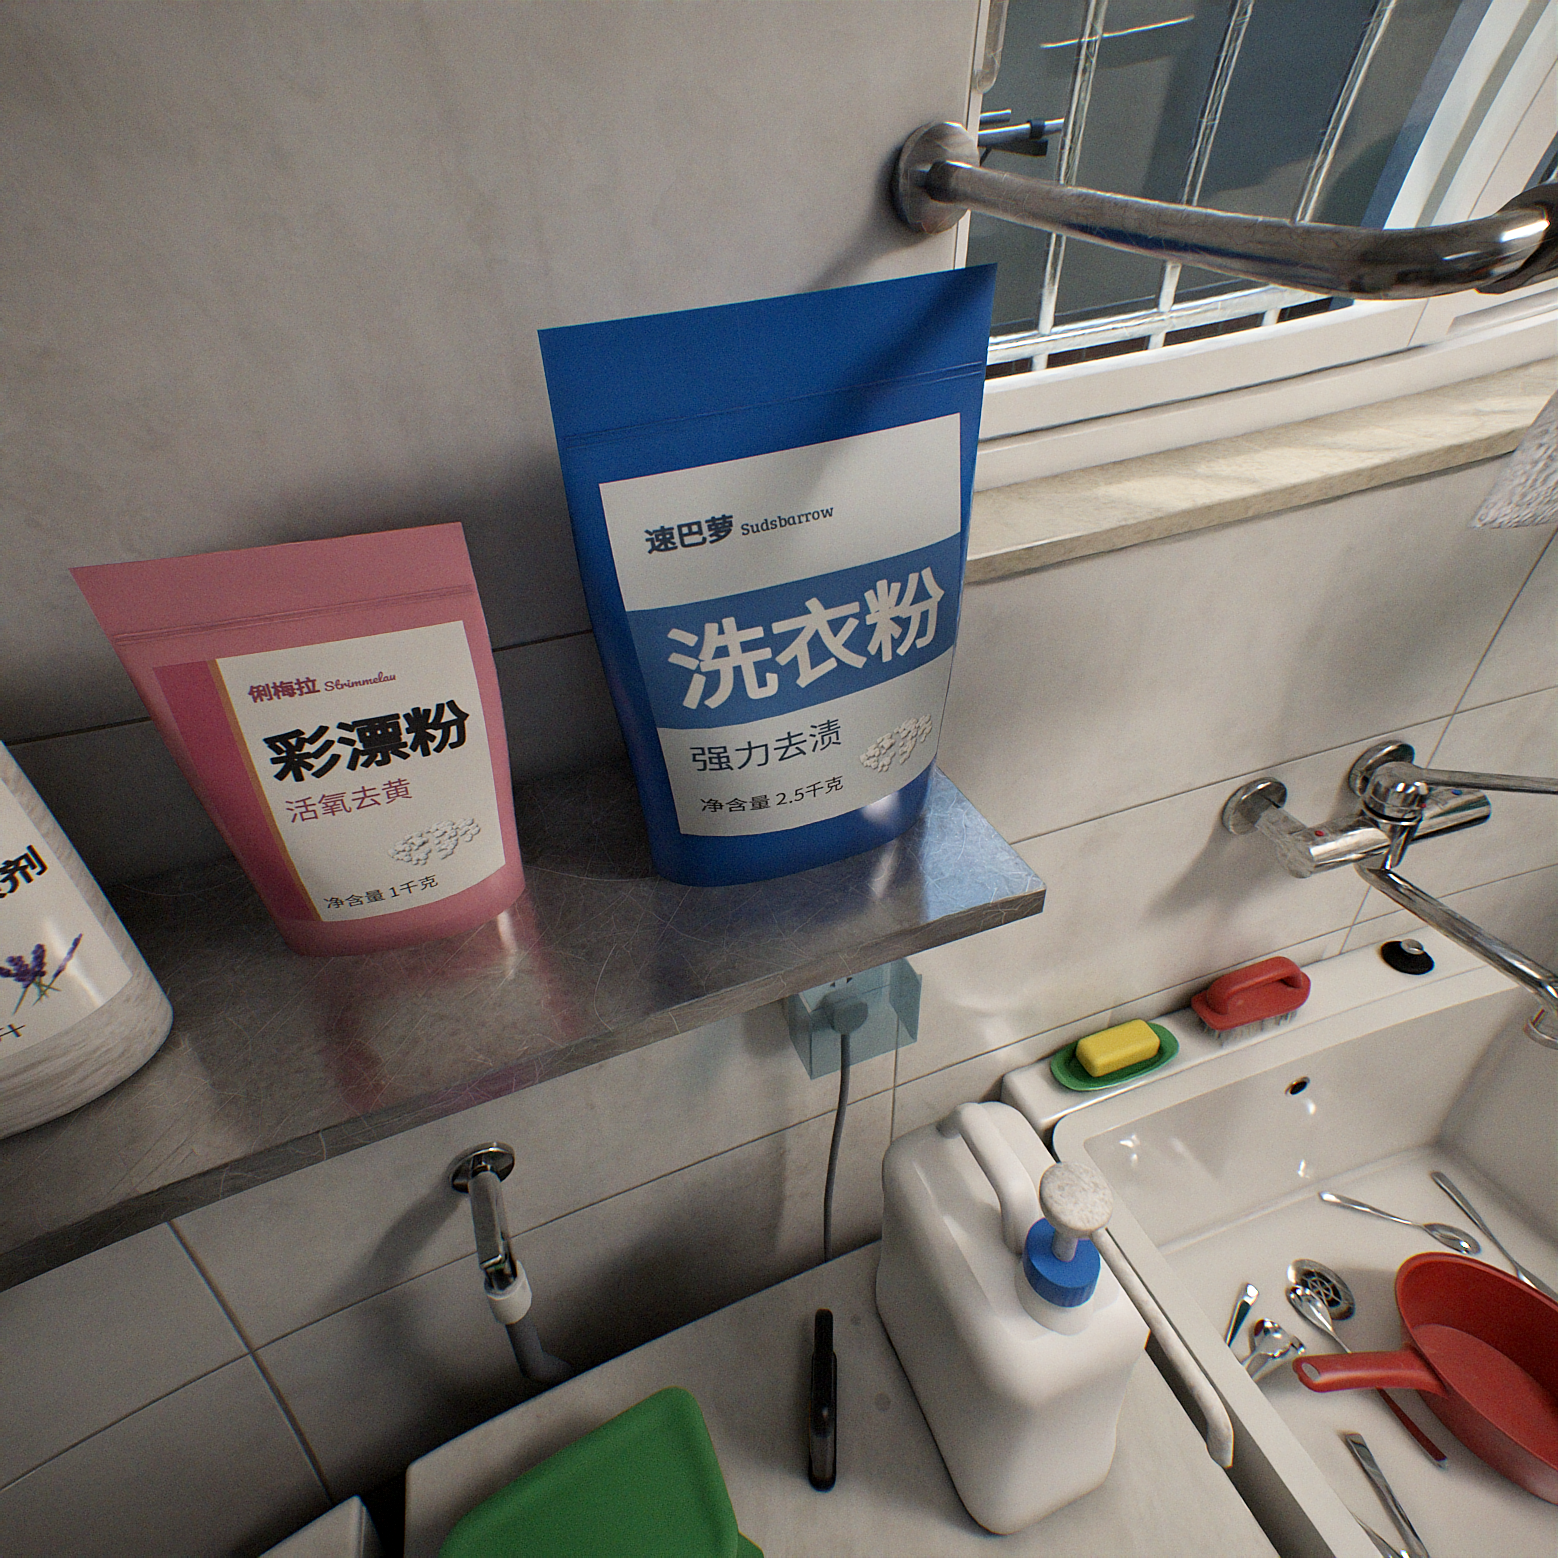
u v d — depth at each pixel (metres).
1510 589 0.946
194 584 0.440
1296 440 0.823
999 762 0.828
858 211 0.543
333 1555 0.822
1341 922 1.198
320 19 0.433
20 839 0.416
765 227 0.530
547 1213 0.937
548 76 0.464
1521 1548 1.077
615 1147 0.922
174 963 0.546
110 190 0.438
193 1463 0.925
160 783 0.576
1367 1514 1.075
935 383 0.495
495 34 0.452
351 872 0.504
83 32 0.419
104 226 0.443
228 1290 0.828
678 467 0.459
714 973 0.524
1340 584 0.860
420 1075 0.482
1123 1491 0.826
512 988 0.521
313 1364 0.922
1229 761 0.944
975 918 0.560
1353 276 0.333
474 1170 0.846
